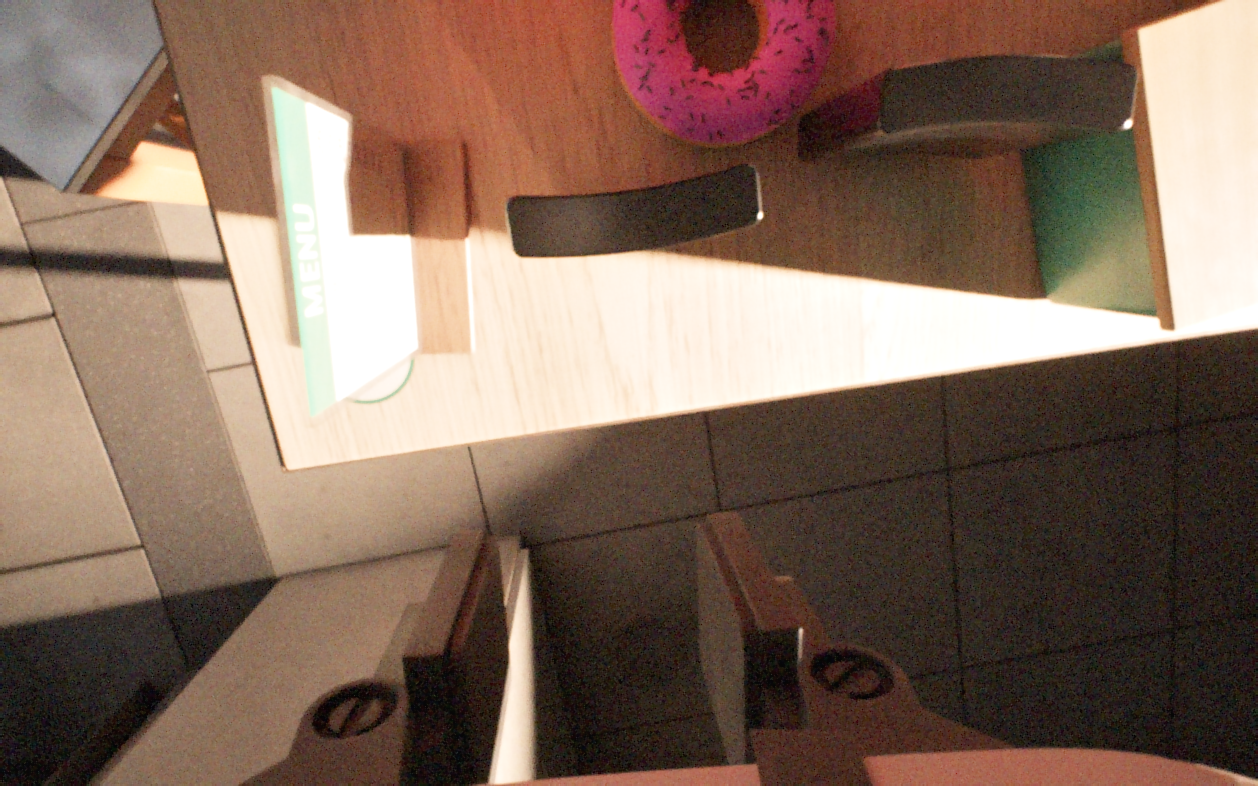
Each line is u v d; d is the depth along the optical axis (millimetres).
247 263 363
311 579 1148
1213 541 1231
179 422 1112
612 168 358
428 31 340
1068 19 349
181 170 634
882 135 252
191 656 1214
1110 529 1218
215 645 1210
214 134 347
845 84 352
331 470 1141
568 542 1187
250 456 1130
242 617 1199
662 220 254
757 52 326
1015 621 1256
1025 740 1319
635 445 1150
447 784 83
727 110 320
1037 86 247
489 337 377
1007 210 370
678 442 1151
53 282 1053
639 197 252
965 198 368
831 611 1237
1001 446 1173
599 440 1145
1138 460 1188
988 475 1185
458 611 95
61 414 1103
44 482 1129
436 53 342
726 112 321
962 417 1158
